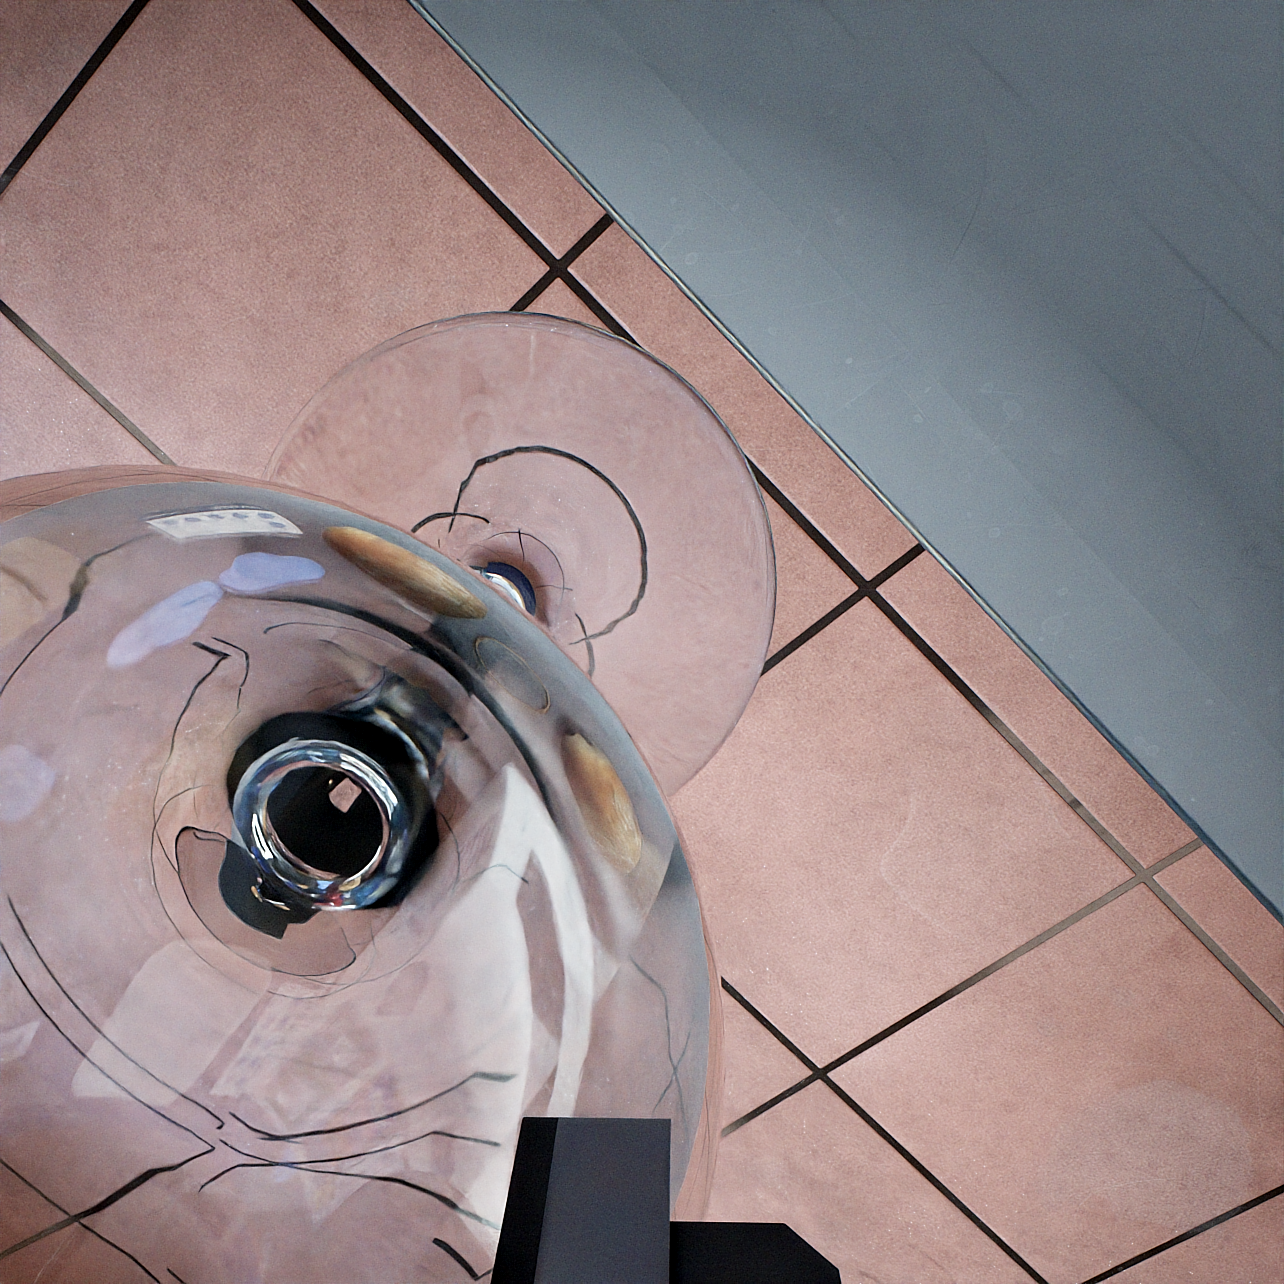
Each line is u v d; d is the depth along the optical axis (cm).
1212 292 51.2
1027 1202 180.1
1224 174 49.6
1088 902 161.4
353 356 149.7
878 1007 171.9
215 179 144.5
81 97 143.4
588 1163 9.4
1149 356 52.5
